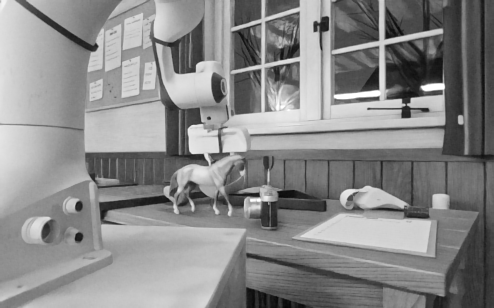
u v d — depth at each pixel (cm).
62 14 31.7
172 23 76.2
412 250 50.9
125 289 27.8
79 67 35.0
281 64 162.1
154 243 42.7
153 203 103.4
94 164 252.5
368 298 52.1
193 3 74.0
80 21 33.3
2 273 25.8
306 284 58.8
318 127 134.4
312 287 58.0
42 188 29.8
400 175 119.0
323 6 147.2
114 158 235.0
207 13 181.6
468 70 95.3
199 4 75.5
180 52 172.9
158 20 77.4
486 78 93.2
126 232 48.8
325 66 146.6
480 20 99.7
